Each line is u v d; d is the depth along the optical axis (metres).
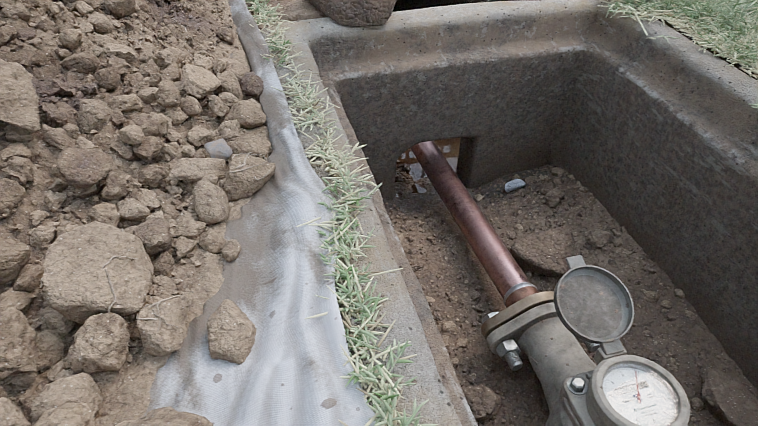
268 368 0.335
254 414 0.319
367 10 0.723
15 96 0.419
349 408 0.318
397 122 0.827
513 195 0.932
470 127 0.875
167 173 0.458
